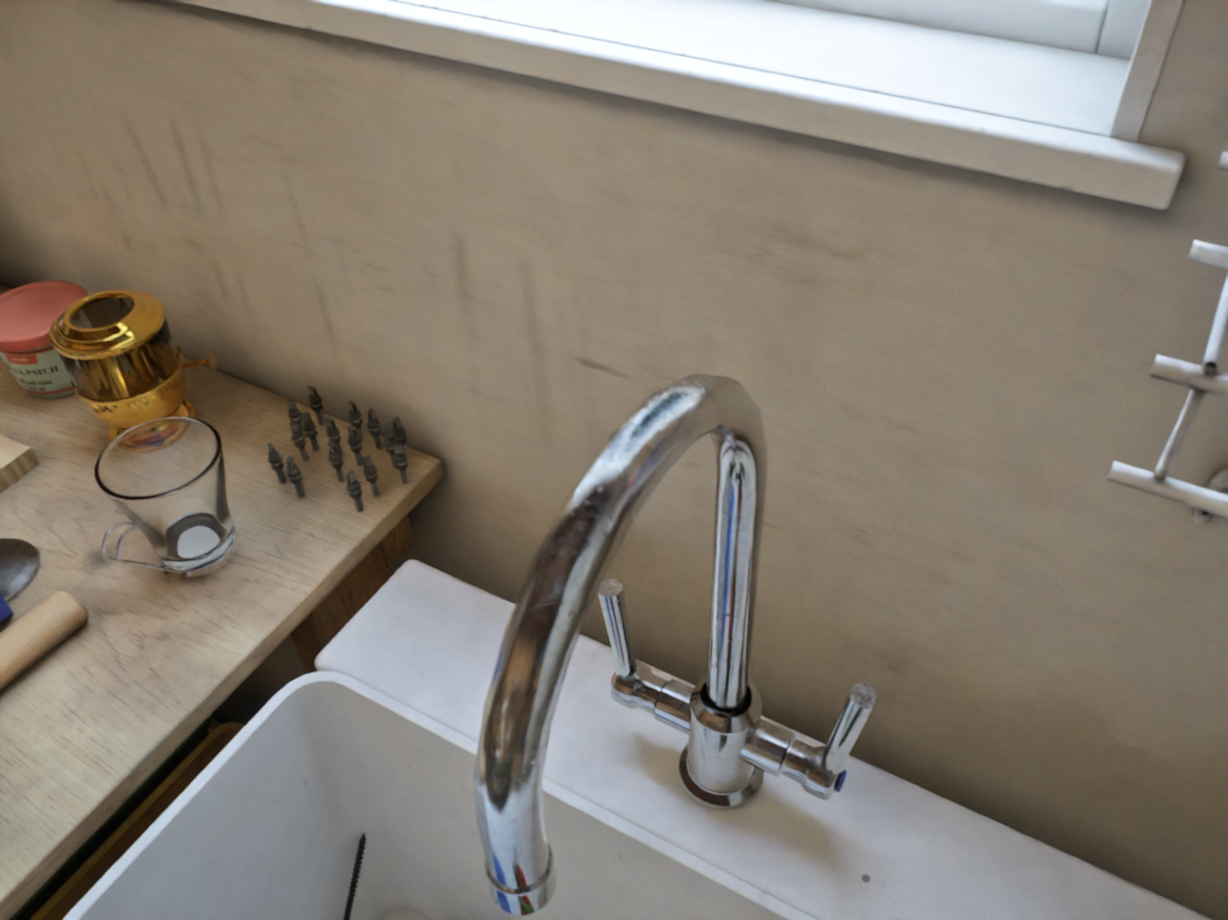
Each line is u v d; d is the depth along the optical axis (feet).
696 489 2.334
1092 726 2.156
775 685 2.645
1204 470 1.671
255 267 2.683
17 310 2.946
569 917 2.422
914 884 1.951
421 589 2.522
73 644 2.353
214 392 3.008
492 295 2.284
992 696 2.256
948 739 2.423
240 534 2.587
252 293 2.764
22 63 2.653
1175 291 1.519
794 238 1.796
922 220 1.654
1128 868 2.378
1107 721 2.125
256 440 2.847
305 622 2.736
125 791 2.116
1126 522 1.807
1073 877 1.951
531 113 1.921
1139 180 1.393
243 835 2.316
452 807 2.406
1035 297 1.636
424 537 3.099
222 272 2.776
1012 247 1.605
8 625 2.399
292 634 2.835
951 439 1.889
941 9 1.714
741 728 1.921
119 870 2.025
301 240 2.513
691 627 2.677
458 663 2.358
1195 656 1.909
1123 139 1.425
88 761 2.130
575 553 1.064
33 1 2.473
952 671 2.272
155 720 2.197
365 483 2.707
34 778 2.105
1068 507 1.850
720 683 1.869
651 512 2.469
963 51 1.658
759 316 1.940
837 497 2.126
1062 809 2.369
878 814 2.056
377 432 2.757
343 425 2.881
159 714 2.207
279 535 2.580
